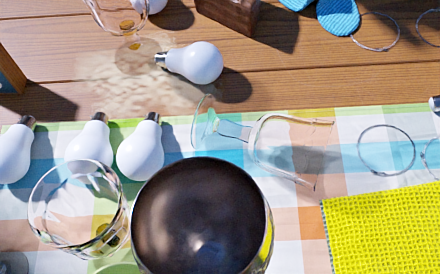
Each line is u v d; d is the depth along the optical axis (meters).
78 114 0.669
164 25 0.739
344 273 0.536
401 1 0.734
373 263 0.534
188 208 0.444
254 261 0.331
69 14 0.764
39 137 0.653
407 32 0.704
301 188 0.594
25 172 0.605
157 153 0.577
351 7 0.728
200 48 0.636
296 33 0.716
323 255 0.552
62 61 0.717
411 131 0.623
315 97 0.659
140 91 0.681
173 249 0.442
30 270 0.564
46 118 0.669
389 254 0.538
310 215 0.576
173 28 0.735
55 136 0.652
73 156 0.571
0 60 0.628
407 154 0.608
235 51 0.706
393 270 0.530
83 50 0.725
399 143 0.616
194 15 0.746
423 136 0.619
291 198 0.588
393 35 0.703
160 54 0.682
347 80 0.669
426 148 0.610
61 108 0.675
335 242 0.553
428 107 0.639
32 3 0.780
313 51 0.698
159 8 0.725
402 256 0.536
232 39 0.718
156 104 0.669
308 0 0.712
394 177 0.593
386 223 0.556
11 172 0.583
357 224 0.557
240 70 0.689
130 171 0.570
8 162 0.578
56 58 0.720
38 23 0.757
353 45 0.699
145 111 0.665
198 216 0.453
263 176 0.605
